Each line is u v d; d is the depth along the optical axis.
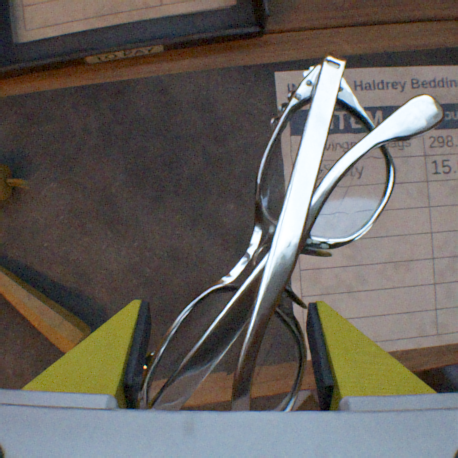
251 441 0.068
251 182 0.458
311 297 0.457
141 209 0.454
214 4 0.453
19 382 0.448
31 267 0.450
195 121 0.457
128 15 0.450
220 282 0.140
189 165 0.456
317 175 0.132
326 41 0.463
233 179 0.457
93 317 0.451
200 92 0.458
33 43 0.449
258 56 0.461
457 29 0.468
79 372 0.105
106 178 0.454
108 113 0.455
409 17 0.466
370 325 0.459
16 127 0.452
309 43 0.463
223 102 0.459
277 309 0.138
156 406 0.121
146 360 0.135
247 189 0.458
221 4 0.454
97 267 0.452
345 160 0.137
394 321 0.460
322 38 0.463
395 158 0.462
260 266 0.130
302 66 0.462
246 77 0.460
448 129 0.465
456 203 0.464
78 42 0.451
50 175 0.452
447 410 0.071
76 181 0.453
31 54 0.449
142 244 0.454
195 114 0.458
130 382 0.106
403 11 0.466
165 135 0.456
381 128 0.140
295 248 0.125
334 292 0.458
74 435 0.068
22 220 0.451
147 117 0.456
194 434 0.069
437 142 0.464
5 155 0.451
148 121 0.456
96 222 0.453
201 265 0.455
